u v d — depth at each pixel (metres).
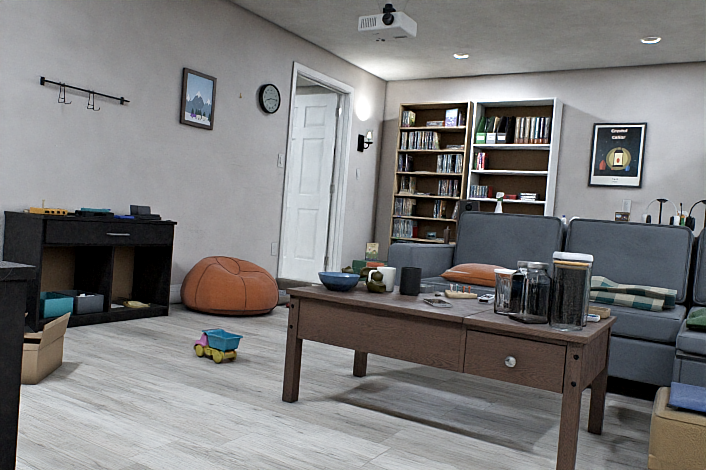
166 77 4.170
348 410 2.250
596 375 2.024
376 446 1.913
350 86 6.180
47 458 1.637
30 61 3.351
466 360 1.914
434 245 3.581
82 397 2.161
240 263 4.375
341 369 2.852
